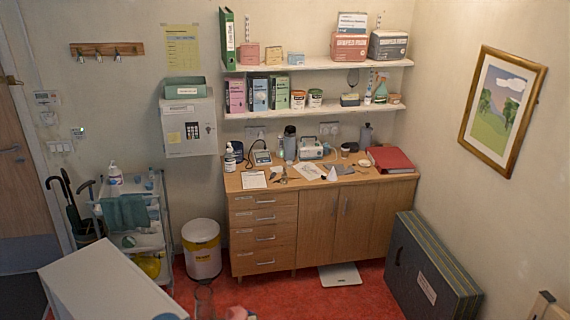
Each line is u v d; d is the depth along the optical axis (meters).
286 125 2.883
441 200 2.529
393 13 2.645
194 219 2.963
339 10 2.562
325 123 2.906
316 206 2.685
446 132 2.419
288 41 2.590
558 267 1.720
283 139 2.934
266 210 2.614
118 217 2.351
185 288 2.919
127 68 2.465
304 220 2.723
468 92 2.193
